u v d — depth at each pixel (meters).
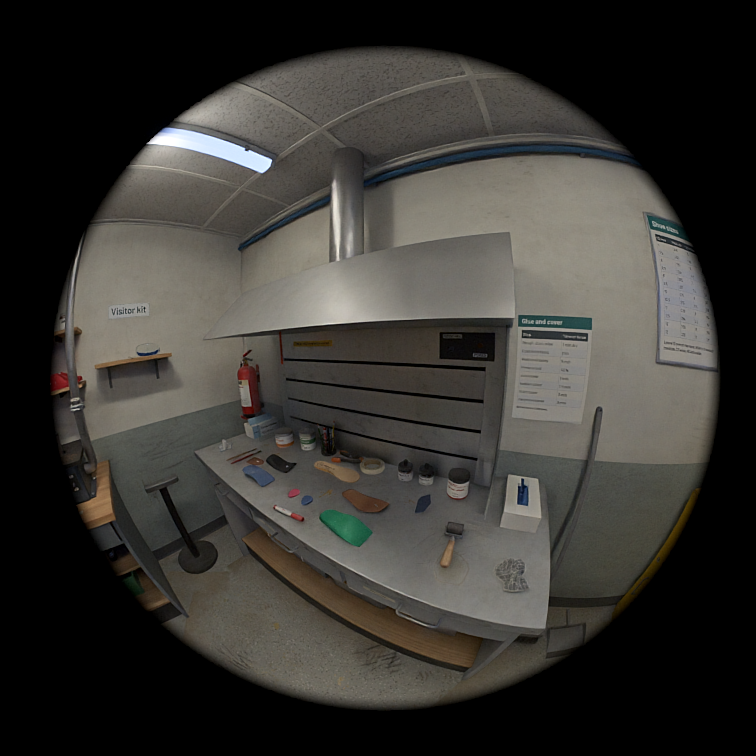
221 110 0.359
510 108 0.437
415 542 0.610
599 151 0.406
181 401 1.324
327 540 0.617
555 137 0.508
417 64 0.301
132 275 0.911
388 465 1.064
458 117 0.552
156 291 1.086
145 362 1.083
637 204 0.427
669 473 0.503
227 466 0.990
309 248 1.223
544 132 0.508
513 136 0.591
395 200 0.925
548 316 0.728
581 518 0.739
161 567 0.923
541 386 0.781
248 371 1.545
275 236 1.360
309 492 0.854
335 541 0.615
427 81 0.381
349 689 0.474
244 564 1.219
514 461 0.875
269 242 1.400
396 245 0.970
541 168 0.596
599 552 0.684
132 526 0.784
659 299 0.477
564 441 0.762
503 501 0.752
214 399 1.553
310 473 0.991
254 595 0.990
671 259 0.402
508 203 0.706
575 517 0.665
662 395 0.526
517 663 0.504
